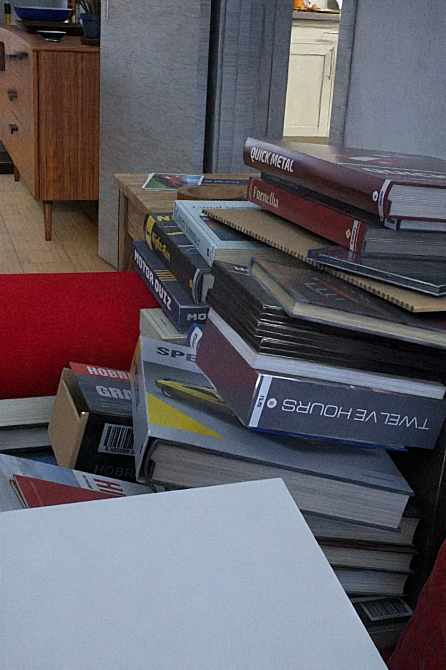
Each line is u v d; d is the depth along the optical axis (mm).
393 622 862
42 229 3965
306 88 5888
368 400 793
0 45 4392
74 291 1149
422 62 1650
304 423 779
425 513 878
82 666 477
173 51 2805
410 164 1037
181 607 522
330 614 542
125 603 515
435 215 857
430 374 827
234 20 2667
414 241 906
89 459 896
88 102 3516
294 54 5784
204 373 853
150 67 2967
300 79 5854
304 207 999
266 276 811
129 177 1765
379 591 873
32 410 1016
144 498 582
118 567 534
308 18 5686
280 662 508
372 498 796
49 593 509
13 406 1011
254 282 819
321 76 5890
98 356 1122
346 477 783
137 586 526
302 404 772
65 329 1115
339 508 795
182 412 819
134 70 3083
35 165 3541
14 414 1009
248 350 770
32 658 475
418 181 854
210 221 1098
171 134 2886
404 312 797
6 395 1097
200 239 1058
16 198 4496
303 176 976
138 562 540
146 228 1199
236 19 2668
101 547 543
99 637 494
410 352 797
